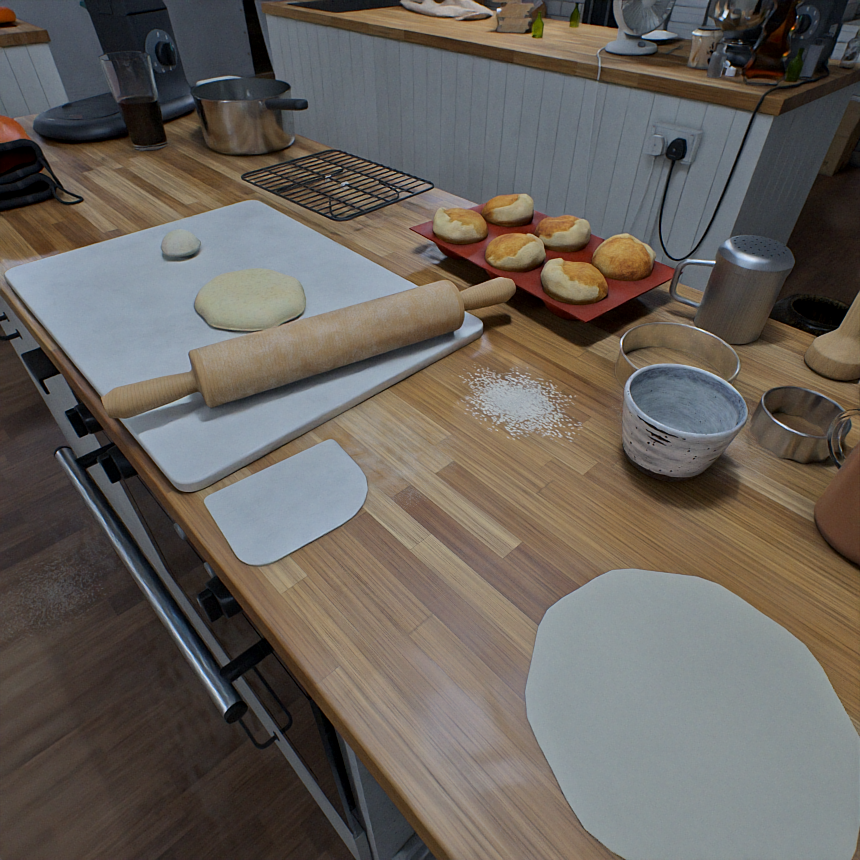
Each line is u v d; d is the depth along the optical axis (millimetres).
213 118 1042
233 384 504
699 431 497
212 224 828
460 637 377
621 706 344
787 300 1868
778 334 645
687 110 1609
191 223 830
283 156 1088
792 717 340
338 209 836
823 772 318
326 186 899
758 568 417
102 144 1136
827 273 2712
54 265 732
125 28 1166
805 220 3167
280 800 1109
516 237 682
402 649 371
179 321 636
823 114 1711
